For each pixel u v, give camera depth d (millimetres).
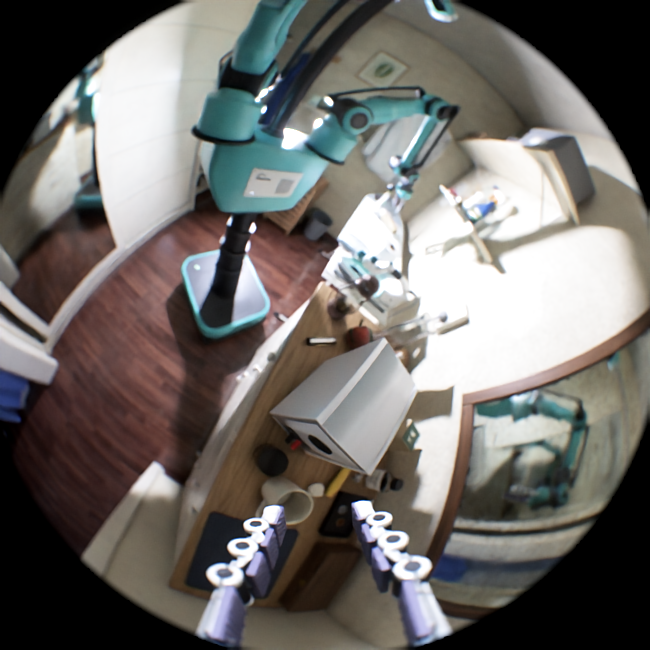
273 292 1579
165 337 1015
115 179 504
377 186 1589
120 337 829
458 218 938
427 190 1423
